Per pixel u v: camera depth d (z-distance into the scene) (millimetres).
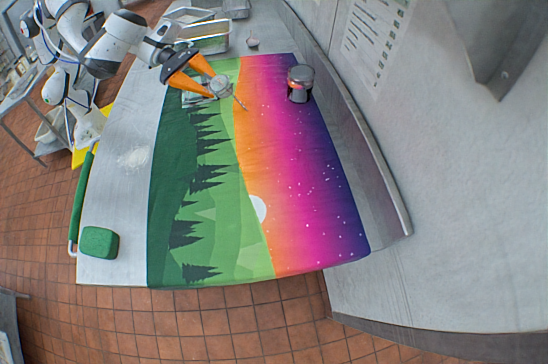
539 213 123
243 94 657
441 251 294
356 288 676
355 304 692
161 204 474
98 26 2412
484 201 207
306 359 985
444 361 890
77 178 1491
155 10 3603
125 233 434
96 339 900
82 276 369
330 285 995
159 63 482
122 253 411
